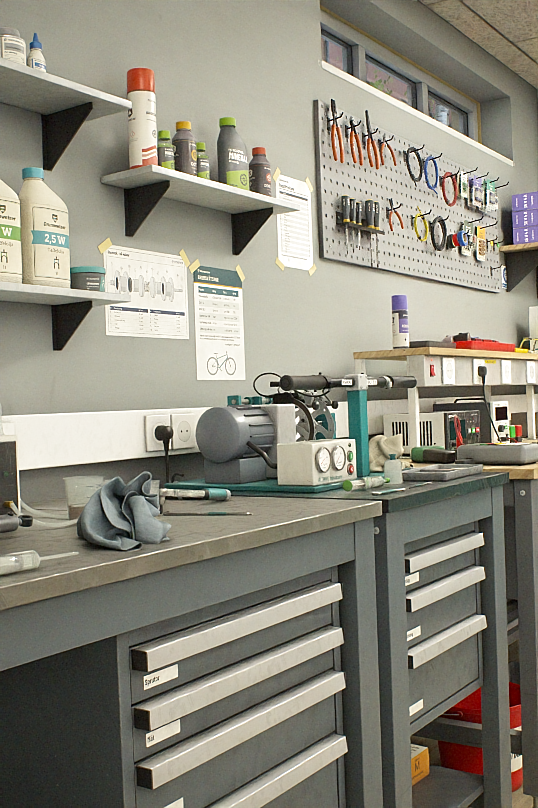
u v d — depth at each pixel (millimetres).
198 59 2479
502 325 4222
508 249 4174
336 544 1622
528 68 4390
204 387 2464
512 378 3453
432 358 2894
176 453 2282
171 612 1266
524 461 2432
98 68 2173
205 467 2118
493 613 2208
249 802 1411
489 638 2215
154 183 2192
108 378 2176
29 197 1878
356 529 1676
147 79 2149
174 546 1264
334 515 1592
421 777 2283
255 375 2653
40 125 2024
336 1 3268
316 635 1601
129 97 2155
